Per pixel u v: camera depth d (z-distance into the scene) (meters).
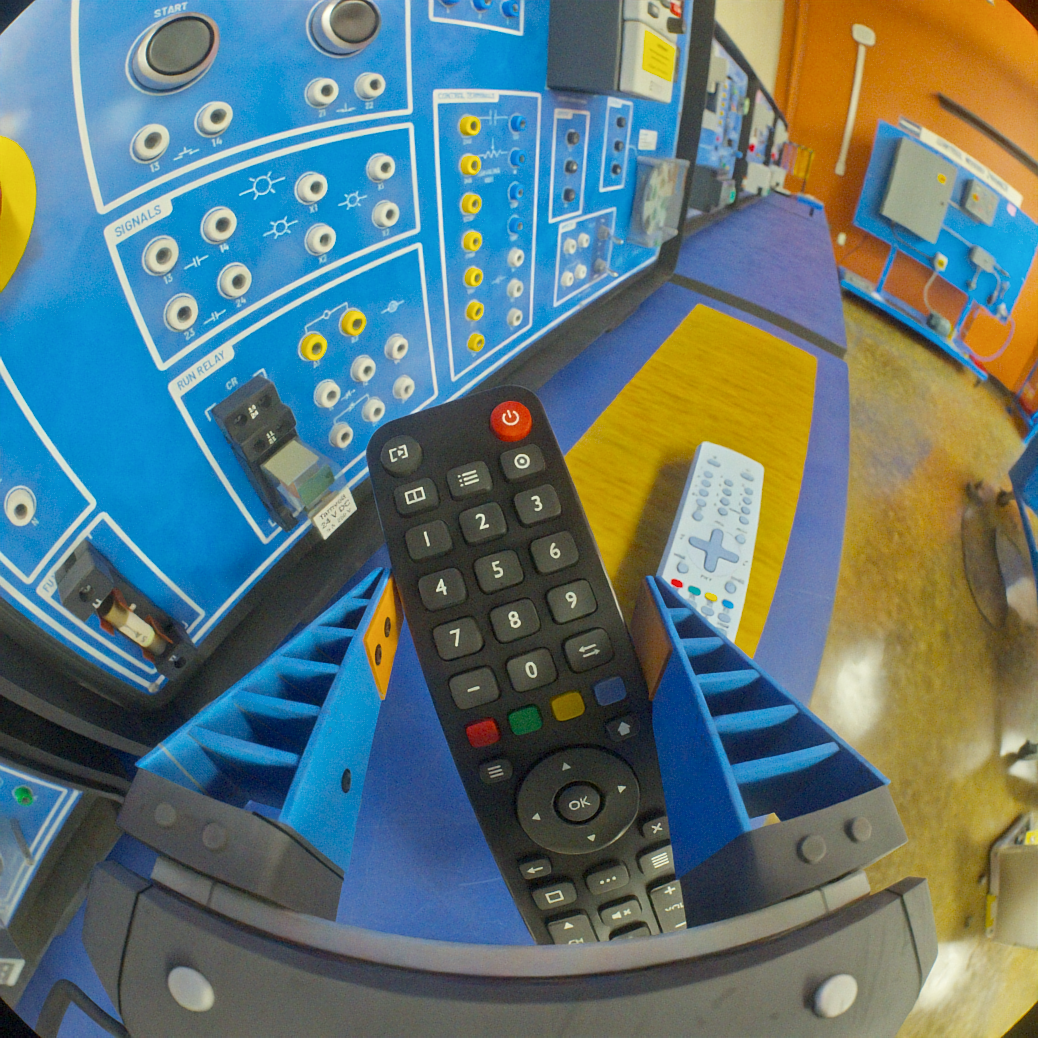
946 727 0.771
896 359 2.151
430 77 0.127
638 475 0.316
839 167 2.212
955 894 0.410
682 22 0.128
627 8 0.116
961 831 0.543
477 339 0.273
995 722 0.727
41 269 0.054
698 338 0.452
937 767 0.702
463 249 0.222
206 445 0.148
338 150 0.123
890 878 0.539
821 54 1.443
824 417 0.380
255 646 0.202
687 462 0.326
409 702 0.215
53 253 0.055
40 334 0.065
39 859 0.070
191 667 0.184
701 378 0.400
